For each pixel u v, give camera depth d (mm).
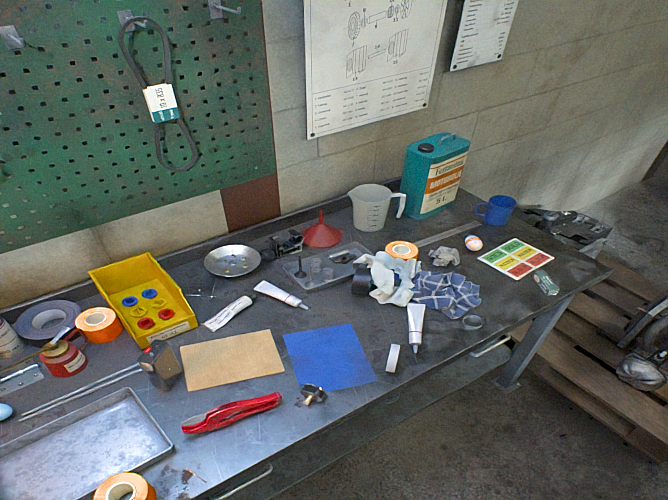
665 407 1890
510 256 1506
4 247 1132
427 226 1623
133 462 1015
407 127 1682
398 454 1857
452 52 1547
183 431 1018
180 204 1401
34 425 1077
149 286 1397
